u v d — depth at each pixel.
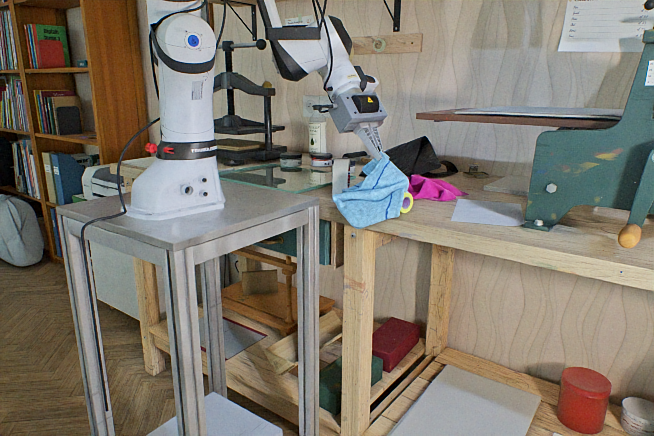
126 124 2.498
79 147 3.074
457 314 1.707
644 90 0.812
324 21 1.016
